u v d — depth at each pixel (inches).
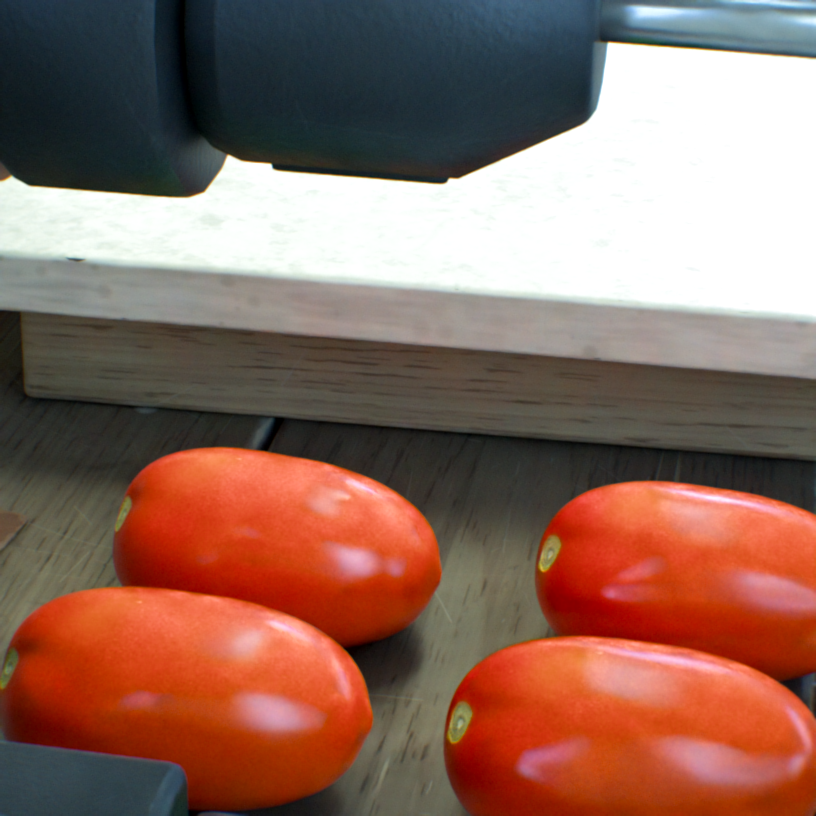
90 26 10.37
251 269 24.09
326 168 11.49
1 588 22.95
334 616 21.19
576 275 24.14
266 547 21.08
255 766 18.64
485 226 25.36
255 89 10.64
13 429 26.18
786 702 18.56
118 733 18.56
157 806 16.34
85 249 24.47
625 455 26.01
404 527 21.45
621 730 18.05
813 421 25.61
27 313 26.37
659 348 23.69
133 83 10.47
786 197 26.45
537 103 10.69
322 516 21.20
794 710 18.54
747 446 25.85
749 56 31.50
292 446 26.01
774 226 25.59
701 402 25.70
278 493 21.33
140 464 25.48
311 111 10.67
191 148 11.09
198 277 24.16
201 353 26.29
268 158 11.18
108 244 24.61
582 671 18.40
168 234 24.91
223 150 11.25
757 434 25.77
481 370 25.90
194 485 21.47
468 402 26.09
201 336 26.20
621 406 25.85
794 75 30.76
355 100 10.58
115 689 18.60
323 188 26.32
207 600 19.36
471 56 10.41
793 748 18.27
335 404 26.33
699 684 18.36
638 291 23.78
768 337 23.46
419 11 10.33
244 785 18.73
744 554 20.63
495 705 18.47
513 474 25.52
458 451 26.00
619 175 26.97
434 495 25.02
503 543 24.09
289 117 10.73
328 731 18.82
